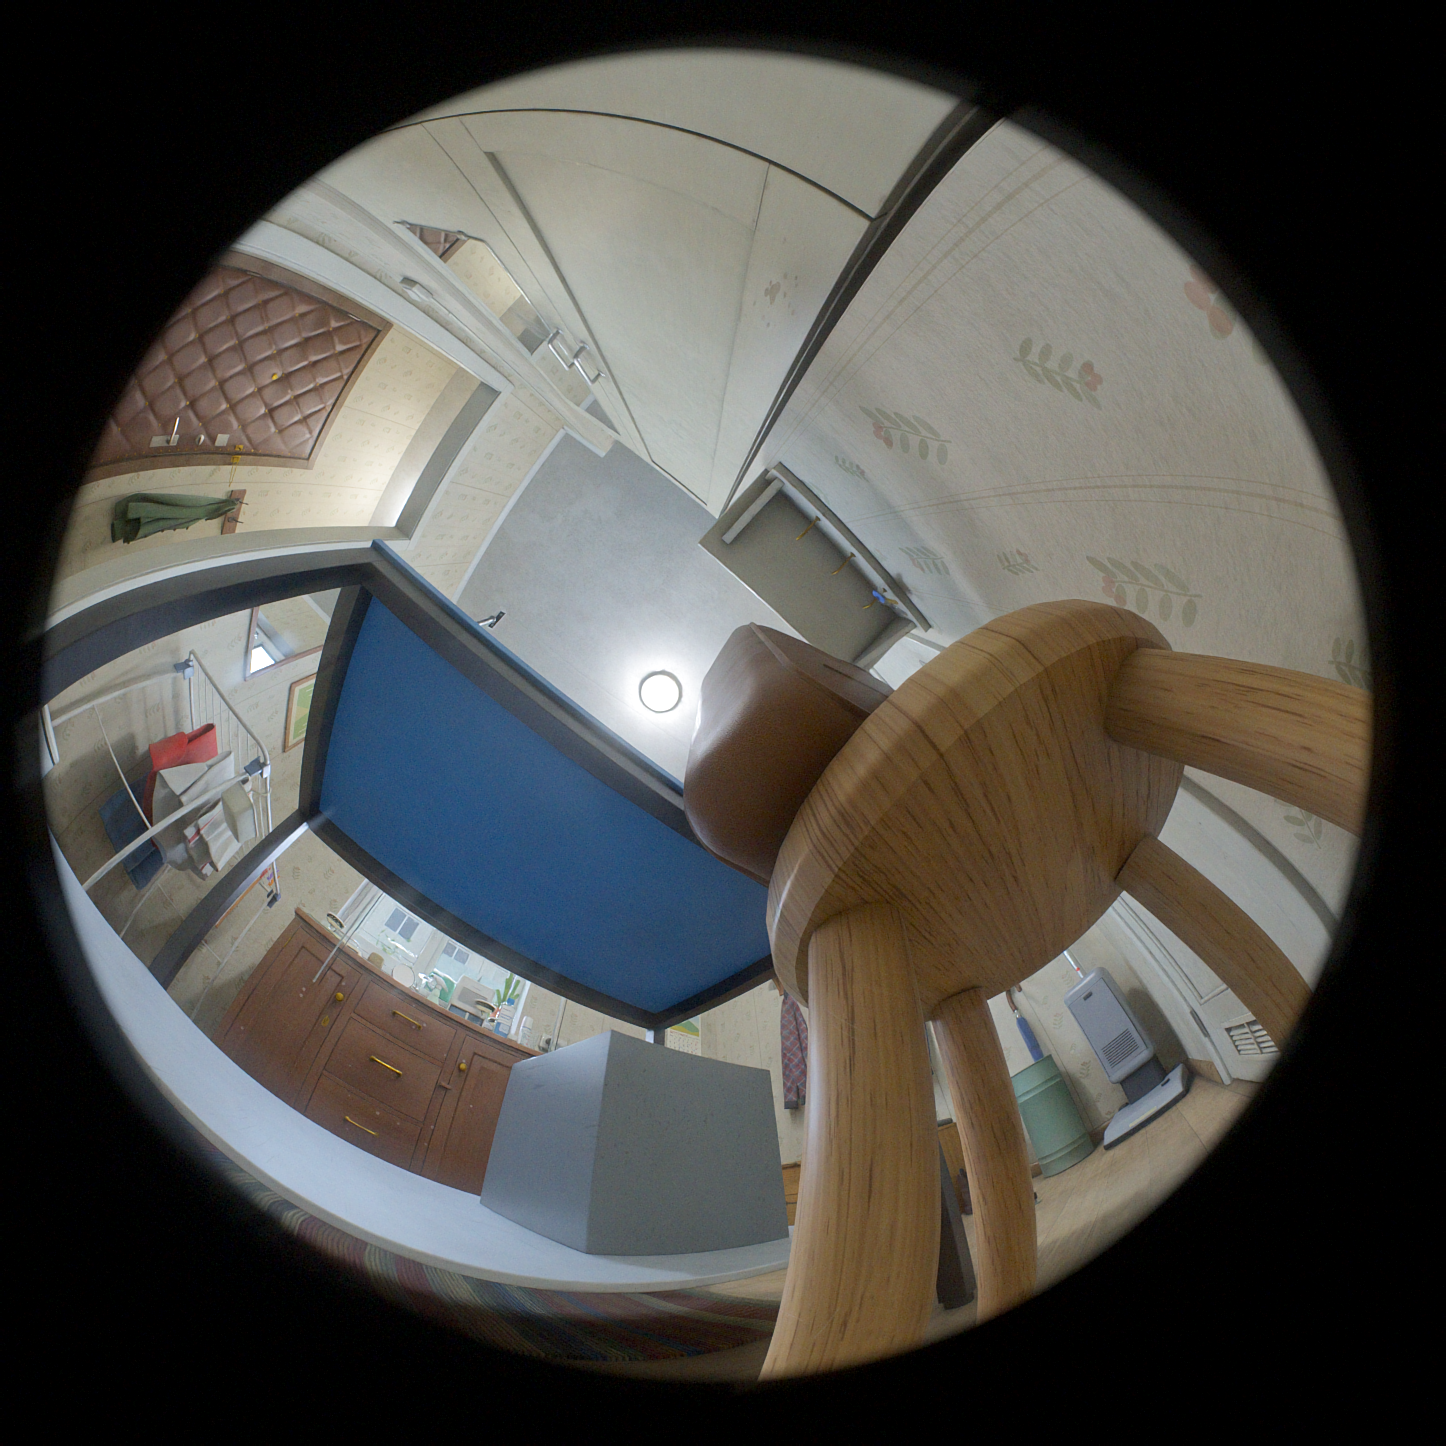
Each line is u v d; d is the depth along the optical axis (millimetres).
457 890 776
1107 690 84
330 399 1021
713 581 2393
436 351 1412
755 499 519
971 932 126
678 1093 381
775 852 141
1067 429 101
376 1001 860
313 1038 568
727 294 210
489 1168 300
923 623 528
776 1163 336
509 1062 1038
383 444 1666
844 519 458
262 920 861
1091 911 138
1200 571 78
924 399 167
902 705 104
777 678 139
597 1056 387
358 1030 724
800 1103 1428
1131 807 107
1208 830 135
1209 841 147
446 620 510
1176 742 60
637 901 776
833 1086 63
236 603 227
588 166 84
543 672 2600
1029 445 132
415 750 624
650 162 75
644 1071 385
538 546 2261
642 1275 89
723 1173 292
